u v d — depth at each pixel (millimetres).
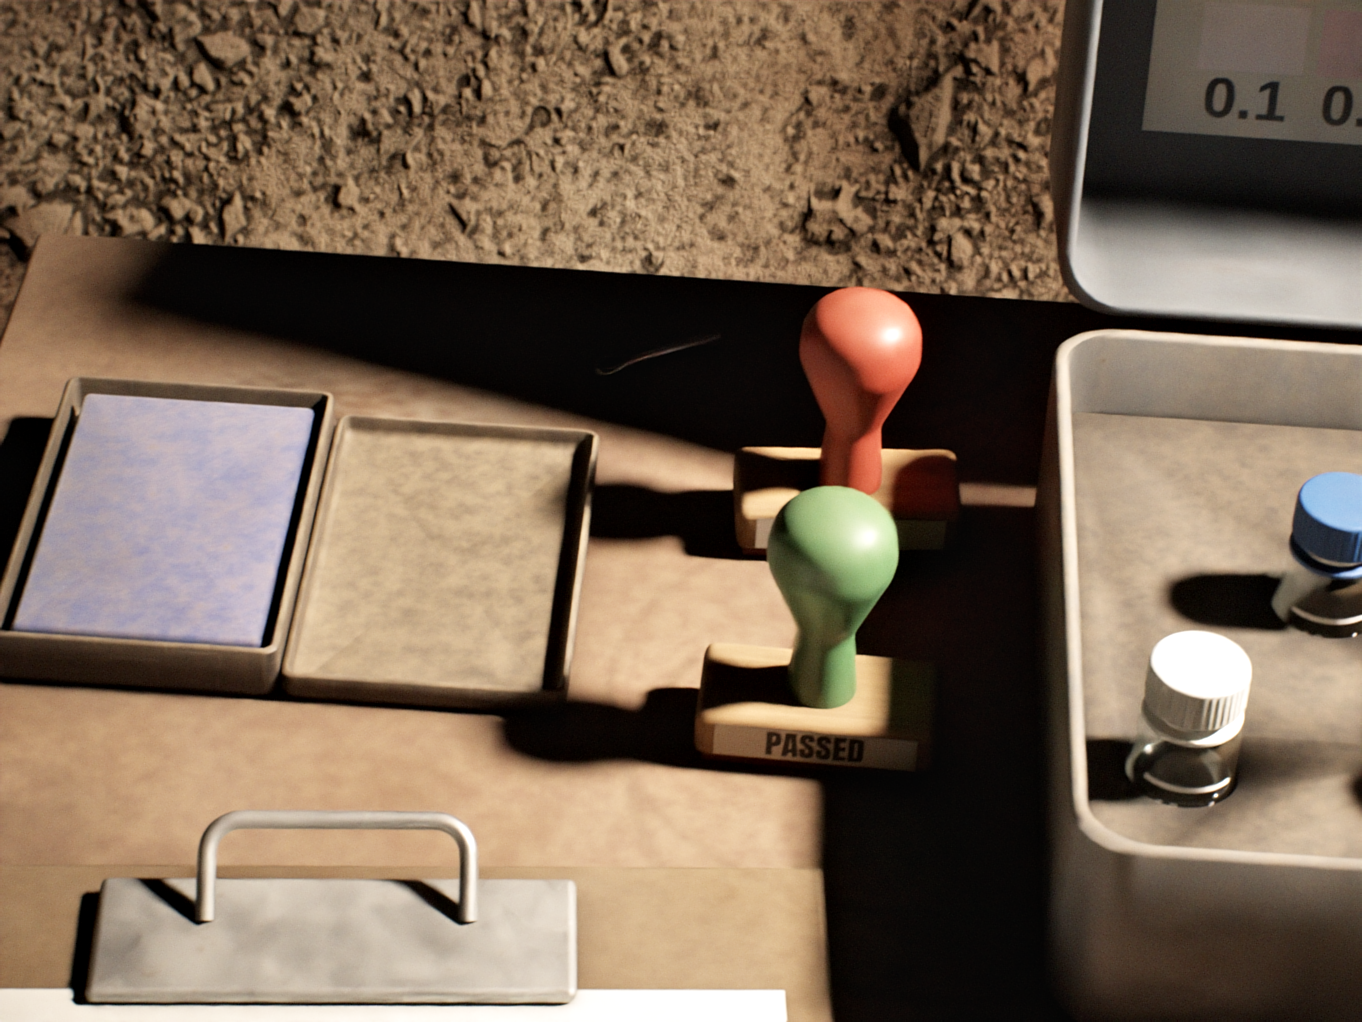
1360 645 890
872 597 865
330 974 820
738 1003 827
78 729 894
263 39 1631
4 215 1651
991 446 1008
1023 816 890
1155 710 830
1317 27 985
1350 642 891
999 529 979
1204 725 827
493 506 969
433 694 904
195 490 949
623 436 1001
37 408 995
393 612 932
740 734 889
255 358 1020
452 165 1633
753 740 890
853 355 922
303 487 969
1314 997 819
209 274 1050
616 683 920
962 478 996
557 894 845
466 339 1033
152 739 893
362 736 898
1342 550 877
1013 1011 838
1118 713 865
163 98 1641
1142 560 912
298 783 884
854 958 848
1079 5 931
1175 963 813
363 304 1043
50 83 1641
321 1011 817
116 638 903
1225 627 893
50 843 862
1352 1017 822
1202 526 924
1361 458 951
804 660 885
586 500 964
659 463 993
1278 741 861
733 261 1630
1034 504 989
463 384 1016
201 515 941
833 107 1620
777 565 863
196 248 1060
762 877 861
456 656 920
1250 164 1005
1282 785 848
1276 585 908
